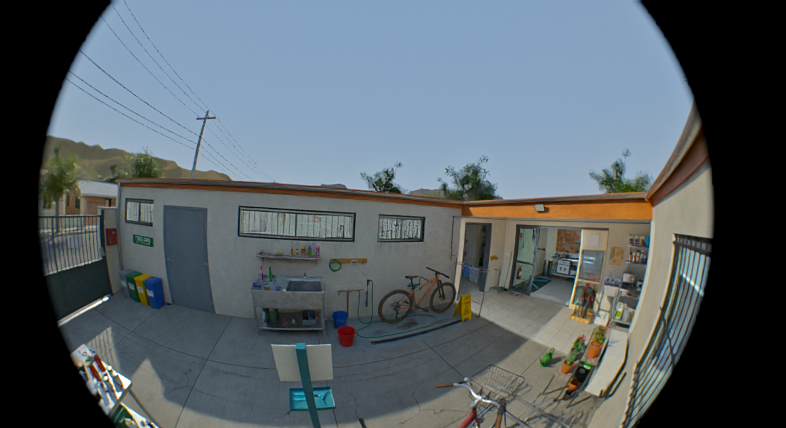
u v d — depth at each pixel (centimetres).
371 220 367.5
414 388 166.9
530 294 413.6
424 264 409.1
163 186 217.7
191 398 66.8
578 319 211.9
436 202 417.1
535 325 258.2
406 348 256.4
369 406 137.9
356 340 274.9
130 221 178.9
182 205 239.1
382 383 177.7
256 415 91.2
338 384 170.3
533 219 425.9
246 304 281.3
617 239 183.7
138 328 98.5
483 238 938.8
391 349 254.2
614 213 121.7
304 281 313.1
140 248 188.8
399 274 387.8
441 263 425.8
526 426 62.5
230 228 277.2
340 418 116.5
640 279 99.9
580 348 106.4
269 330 260.5
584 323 192.8
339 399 145.0
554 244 550.4
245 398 108.1
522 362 171.1
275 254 288.8
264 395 123.6
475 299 438.3
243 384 127.7
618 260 172.8
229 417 72.6
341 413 123.9
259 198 297.1
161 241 216.1
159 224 215.2
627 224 160.2
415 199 388.5
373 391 162.9
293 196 318.4
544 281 492.8
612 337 64.9
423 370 200.9
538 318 280.2
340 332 271.3
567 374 83.7
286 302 254.6
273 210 309.2
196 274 246.4
